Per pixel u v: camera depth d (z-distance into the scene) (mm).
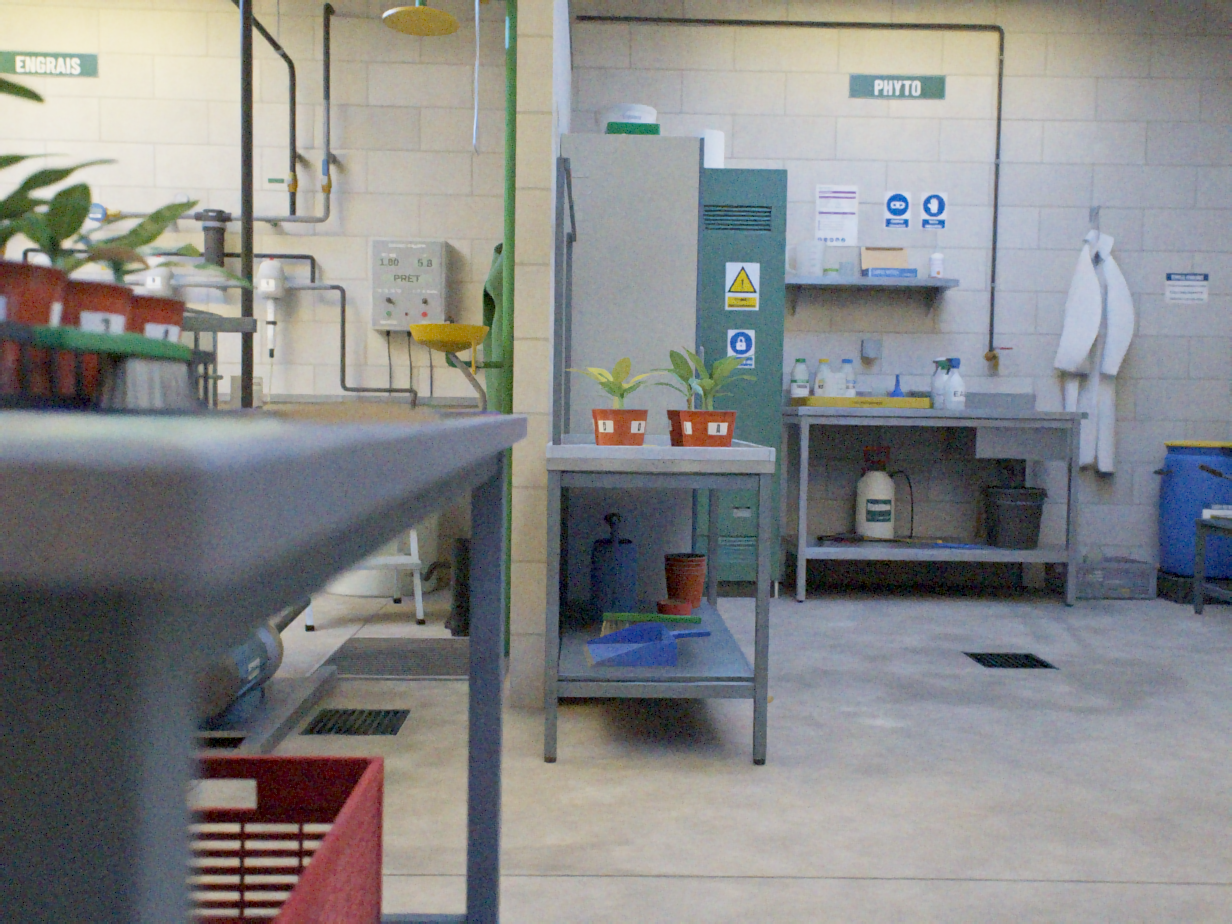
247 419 612
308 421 620
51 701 270
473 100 5511
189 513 244
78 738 270
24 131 5467
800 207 5571
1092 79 5579
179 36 5465
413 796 2484
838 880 2080
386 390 5440
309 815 1348
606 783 2588
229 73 5478
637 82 5526
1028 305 5619
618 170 3878
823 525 5642
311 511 328
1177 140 5601
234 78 5479
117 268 1253
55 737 270
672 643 2852
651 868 2117
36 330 869
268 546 285
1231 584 4968
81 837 271
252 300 3075
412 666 3666
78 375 1001
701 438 2789
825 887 2048
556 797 2490
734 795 2523
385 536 630
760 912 1942
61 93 5463
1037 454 5185
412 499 723
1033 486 5658
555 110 3398
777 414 5111
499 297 4162
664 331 3905
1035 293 5617
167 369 1095
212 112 5484
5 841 271
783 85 5543
